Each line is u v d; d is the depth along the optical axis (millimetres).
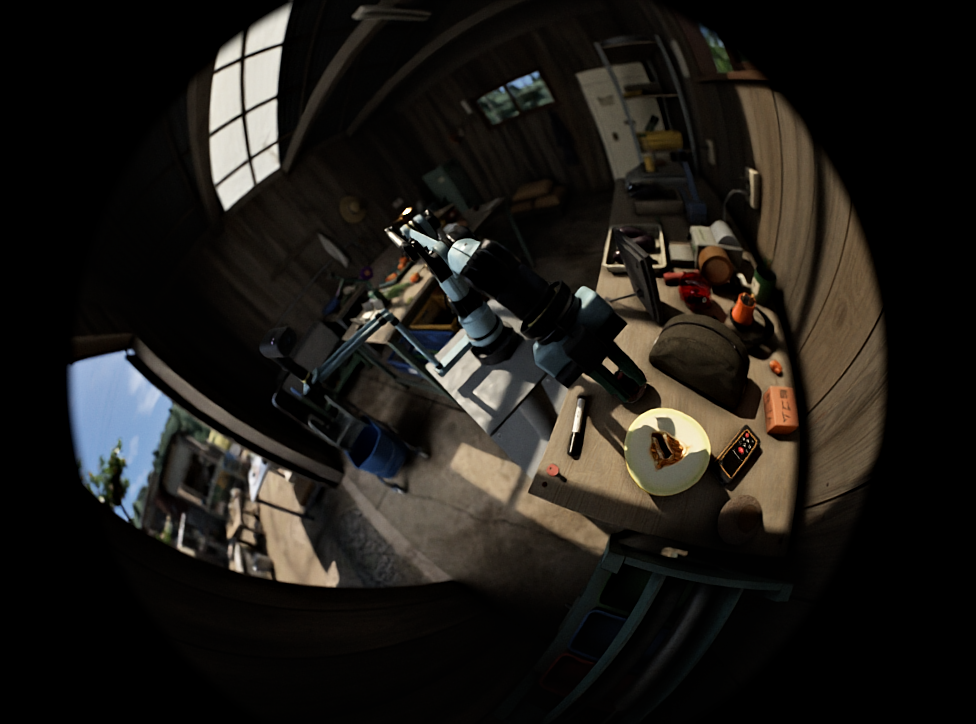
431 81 1927
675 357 383
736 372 274
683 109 480
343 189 2448
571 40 884
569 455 470
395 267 1945
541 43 1053
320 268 2525
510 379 724
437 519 1361
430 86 2015
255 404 1904
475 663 443
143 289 721
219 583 220
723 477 261
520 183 3226
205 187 667
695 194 525
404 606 659
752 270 397
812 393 167
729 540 187
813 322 162
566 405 543
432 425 1830
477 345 754
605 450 441
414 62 1117
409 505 1513
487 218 1684
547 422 1135
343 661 262
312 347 2238
